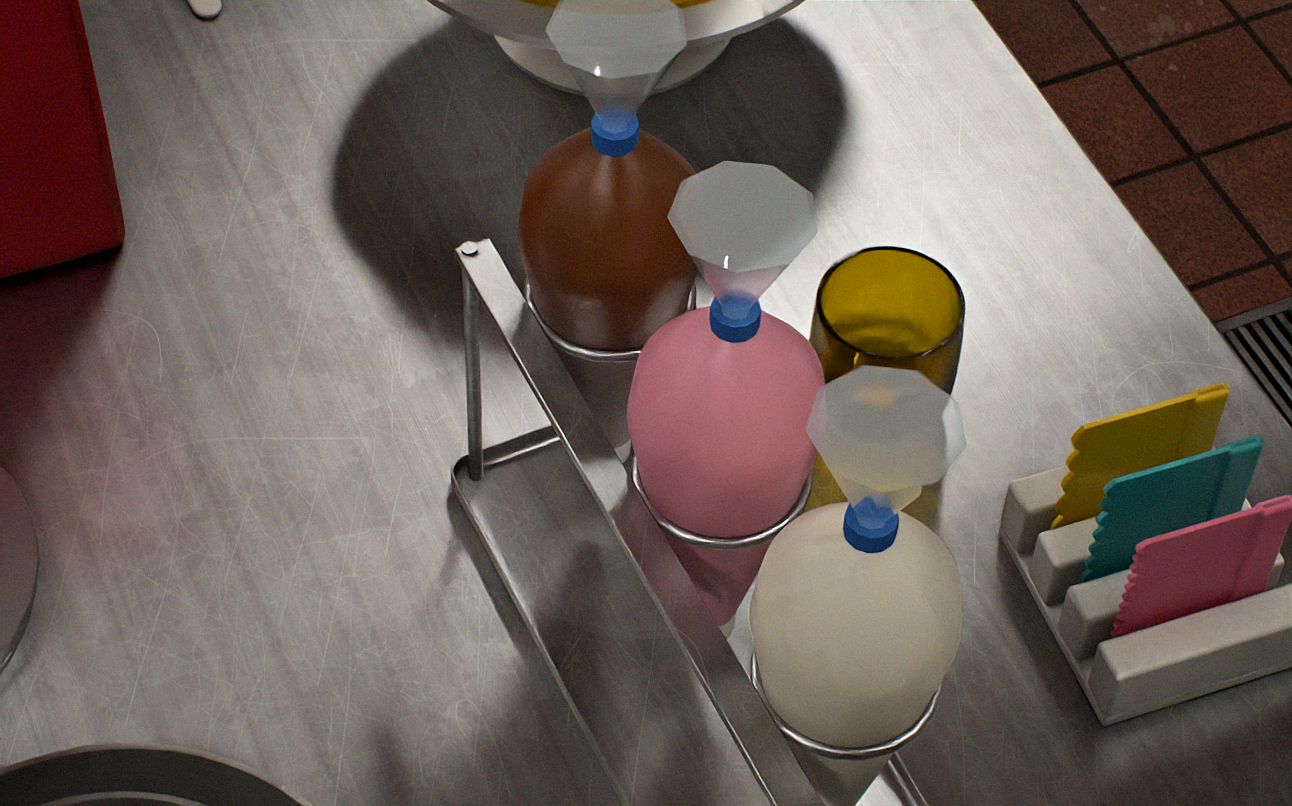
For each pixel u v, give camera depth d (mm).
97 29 1555
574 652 1283
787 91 1534
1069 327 1424
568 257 1130
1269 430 1382
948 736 1261
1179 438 1270
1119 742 1261
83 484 1345
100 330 1409
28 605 1284
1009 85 1540
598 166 1119
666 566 1104
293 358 1400
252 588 1307
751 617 1037
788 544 1020
